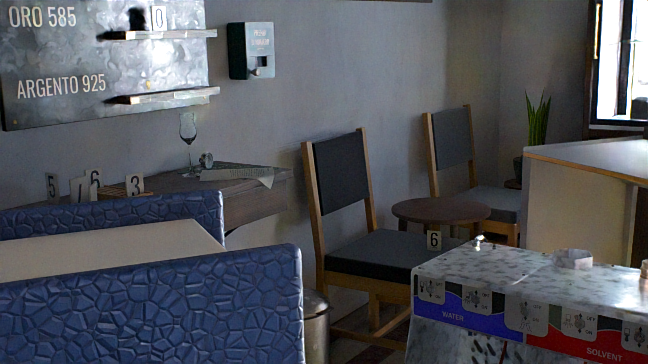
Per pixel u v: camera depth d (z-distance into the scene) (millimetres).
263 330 69
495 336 1278
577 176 3208
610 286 1250
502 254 1439
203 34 2184
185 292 65
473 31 3973
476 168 4191
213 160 2378
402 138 3424
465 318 1310
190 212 93
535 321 1225
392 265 2577
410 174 3526
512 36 4275
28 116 1792
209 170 2197
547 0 4129
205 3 2280
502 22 4293
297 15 2672
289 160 2717
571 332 1188
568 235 3248
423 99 3563
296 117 2727
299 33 2692
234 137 2452
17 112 1767
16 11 1739
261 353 69
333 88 2911
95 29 1929
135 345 64
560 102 4190
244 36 2327
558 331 1202
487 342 1508
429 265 1383
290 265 69
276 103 2620
